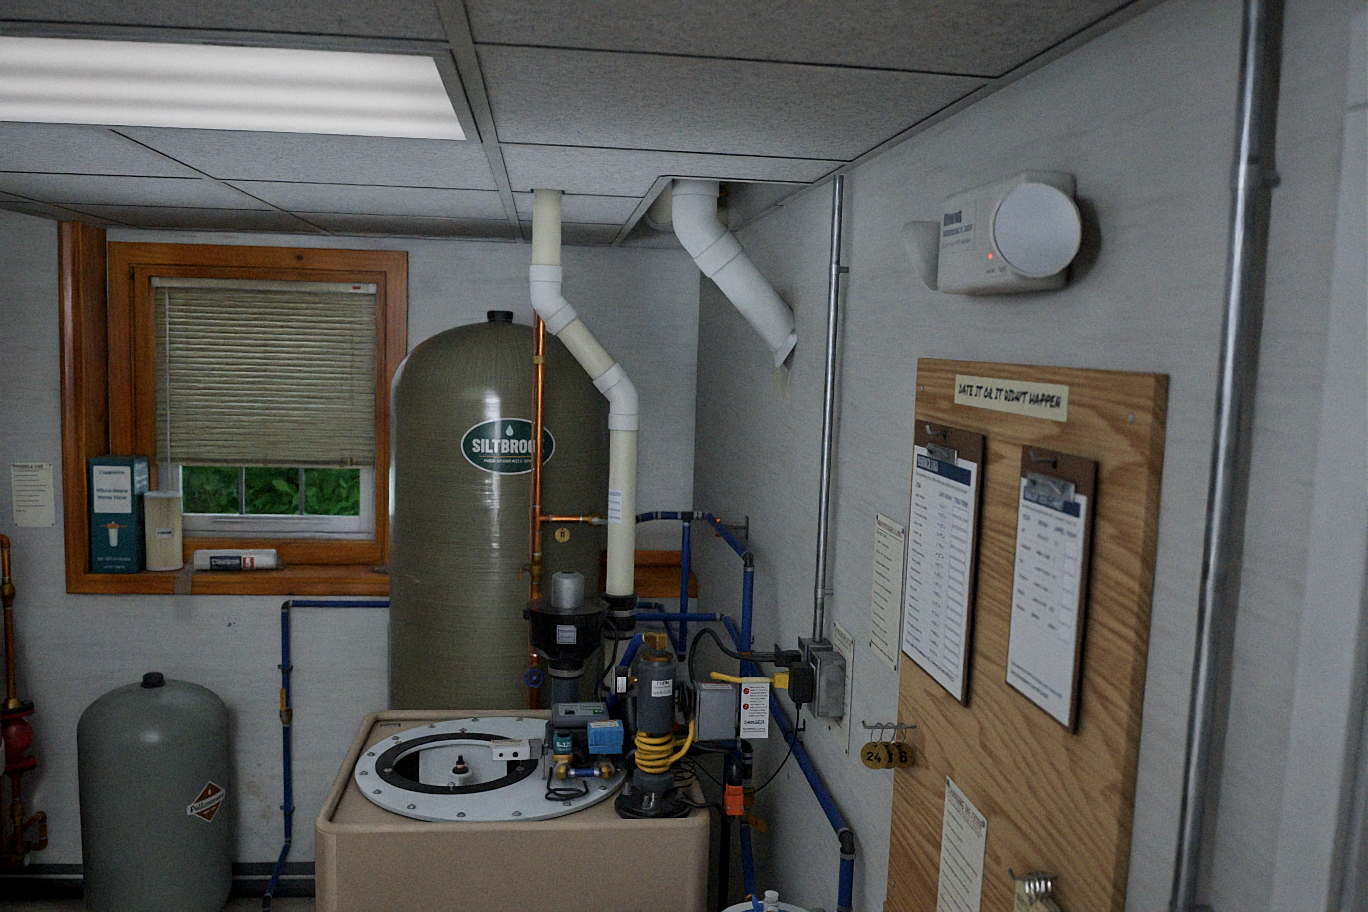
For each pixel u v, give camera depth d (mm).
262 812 3602
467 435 2893
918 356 1541
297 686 3572
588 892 2003
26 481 3398
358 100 1443
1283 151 770
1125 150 989
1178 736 887
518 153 1862
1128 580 943
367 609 3573
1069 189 1075
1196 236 876
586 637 2302
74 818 3529
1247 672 801
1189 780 817
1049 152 1142
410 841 1953
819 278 2114
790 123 1532
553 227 2332
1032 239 1028
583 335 2364
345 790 2139
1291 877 724
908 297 1588
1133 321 971
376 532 3744
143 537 3544
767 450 2579
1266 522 783
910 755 1470
